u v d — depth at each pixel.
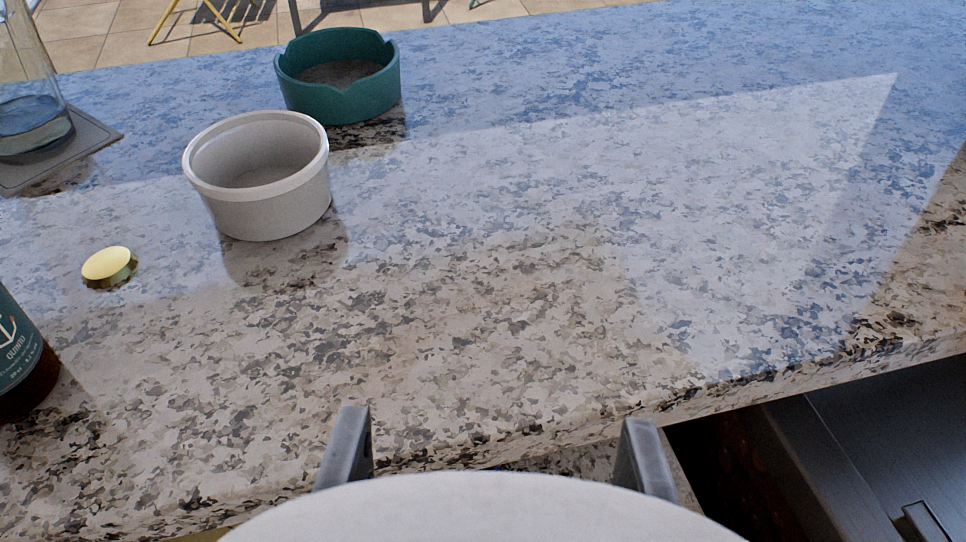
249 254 0.402
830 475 0.439
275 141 0.447
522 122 0.504
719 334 0.354
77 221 0.426
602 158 0.469
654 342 0.350
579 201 0.435
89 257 0.401
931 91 0.535
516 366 0.340
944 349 0.366
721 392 0.334
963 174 0.454
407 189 0.446
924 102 0.522
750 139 0.485
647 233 0.412
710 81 0.547
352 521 0.057
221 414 0.320
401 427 0.315
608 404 0.323
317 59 0.551
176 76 0.562
